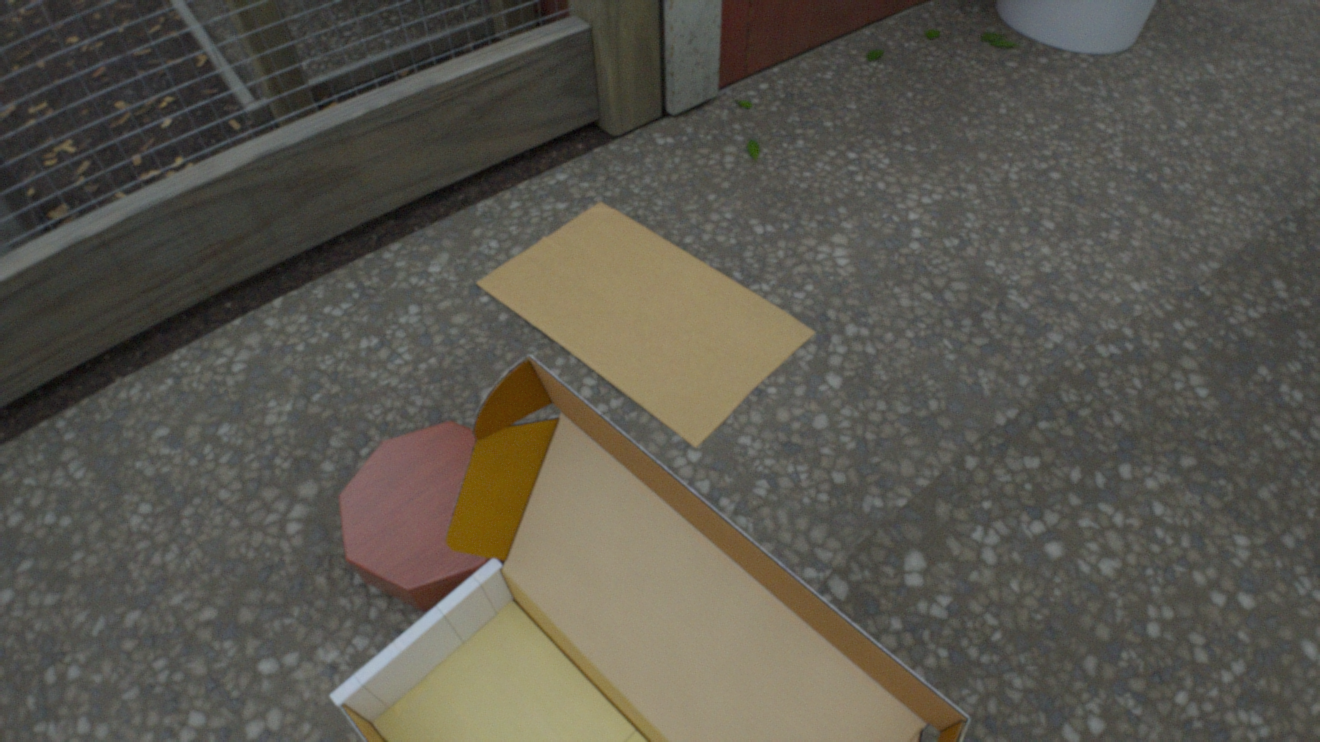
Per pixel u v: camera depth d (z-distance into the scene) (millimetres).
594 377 772
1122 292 855
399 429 729
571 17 942
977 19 1291
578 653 541
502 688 571
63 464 696
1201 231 930
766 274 870
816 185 977
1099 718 555
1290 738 536
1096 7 1151
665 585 474
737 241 907
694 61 1021
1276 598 613
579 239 904
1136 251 902
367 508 620
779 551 649
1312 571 628
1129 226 932
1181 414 742
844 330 815
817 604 370
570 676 578
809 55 1195
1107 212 949
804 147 1032
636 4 920
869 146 1034
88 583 617
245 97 1072
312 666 581
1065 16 1182
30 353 706
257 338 805
